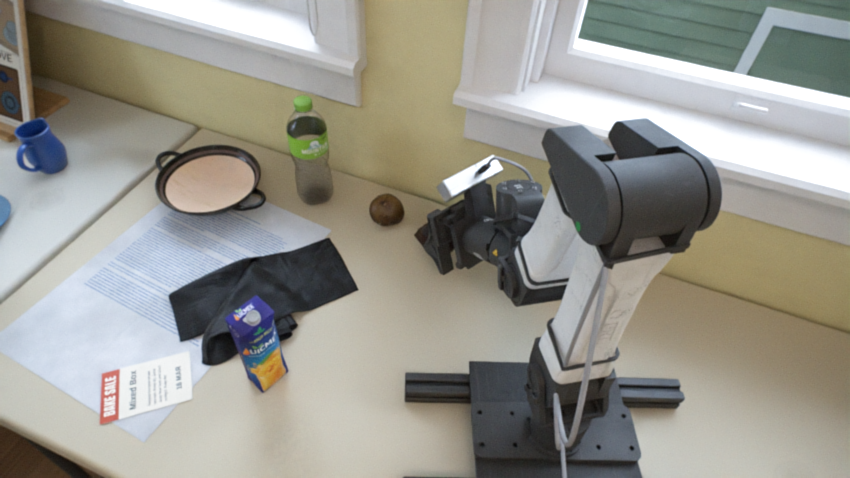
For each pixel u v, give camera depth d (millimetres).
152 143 1106
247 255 924
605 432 692
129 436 723
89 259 910
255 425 736
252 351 682
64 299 857
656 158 424
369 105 937
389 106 921
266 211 992
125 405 748
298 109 868
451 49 803
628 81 796
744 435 747
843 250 779
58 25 1117
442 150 941
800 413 771
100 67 1156
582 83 823
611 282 462
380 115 943
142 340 814
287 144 1089
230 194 993
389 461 710
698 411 767
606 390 604
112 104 1185
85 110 1169
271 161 1081
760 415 767
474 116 849
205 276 873
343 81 904
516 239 636
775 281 858
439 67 832
